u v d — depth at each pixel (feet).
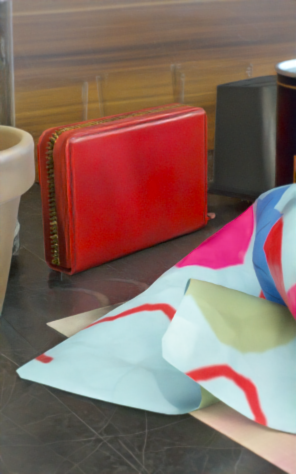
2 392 1.326
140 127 1.823
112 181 1.793
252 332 1.248
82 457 1.152
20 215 2.196
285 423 1.194
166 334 1.179
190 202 1.984
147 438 1.194
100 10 2.474
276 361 1.250
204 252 1.521
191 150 1.950
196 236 2.011
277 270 1.247
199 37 2.692
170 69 2.660
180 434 1.202
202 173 1.994
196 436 1.196
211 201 2.277
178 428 1.218
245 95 2.100
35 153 2.470
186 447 1.170
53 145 1.711
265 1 2.804
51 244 1.786
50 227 1.772
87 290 1.713
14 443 1.188
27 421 1.243
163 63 2.640
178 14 2.627
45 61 2.417
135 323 1.421
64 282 1.755
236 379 1.209
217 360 1.201
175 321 1.194
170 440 1.188
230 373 1.207
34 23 2.369
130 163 1.820
